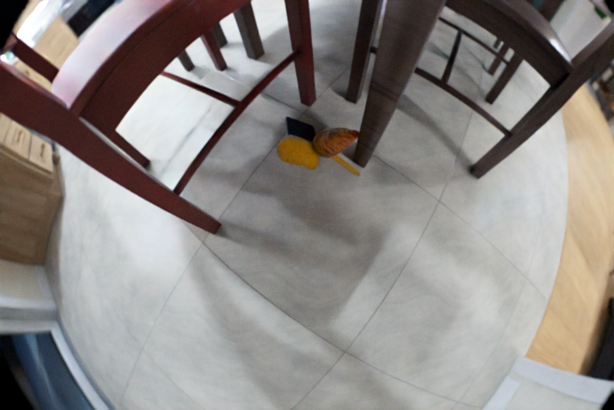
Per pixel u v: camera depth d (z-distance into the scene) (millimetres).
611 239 414
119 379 380
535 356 365
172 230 523
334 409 395
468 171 545
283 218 525
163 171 569
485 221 507
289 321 464
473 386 378
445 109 601
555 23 520
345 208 527
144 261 500
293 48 405
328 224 519
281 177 551
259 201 537
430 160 555
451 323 444
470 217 512
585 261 426
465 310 449
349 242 507
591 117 678
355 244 506
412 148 564
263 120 596
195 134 596
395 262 492
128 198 552
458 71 654
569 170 540
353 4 779
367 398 402
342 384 417
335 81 629
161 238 517
